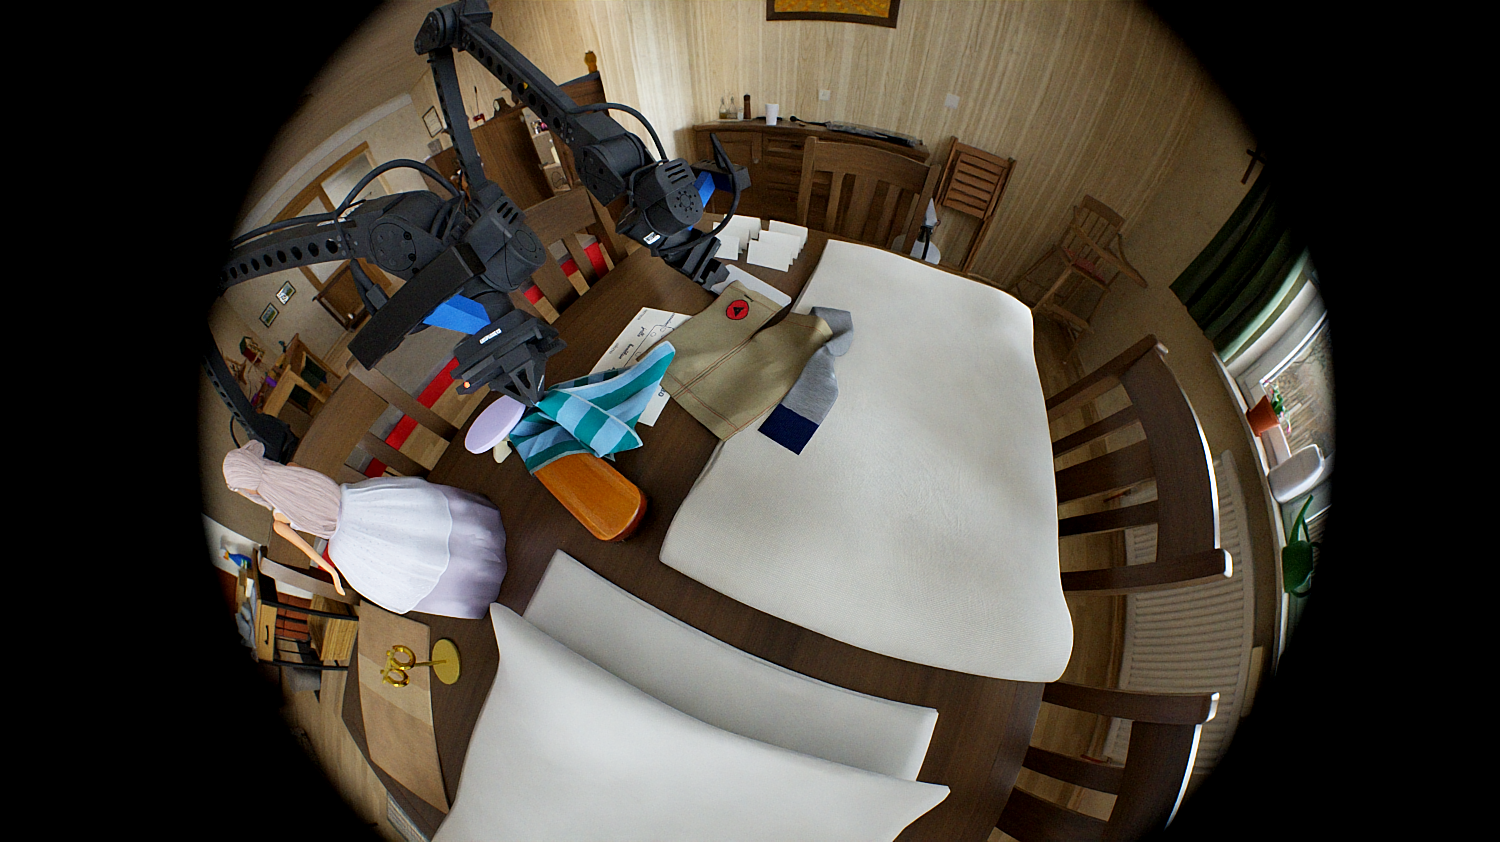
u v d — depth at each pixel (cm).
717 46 110.8
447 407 125.5
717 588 23.6
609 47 85.0
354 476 22.9
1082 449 115.6
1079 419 125.6
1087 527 30.0
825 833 11.7
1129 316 103.5
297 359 73.2
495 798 9.7
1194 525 13.5
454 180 221.8
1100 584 22.9
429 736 12.0
